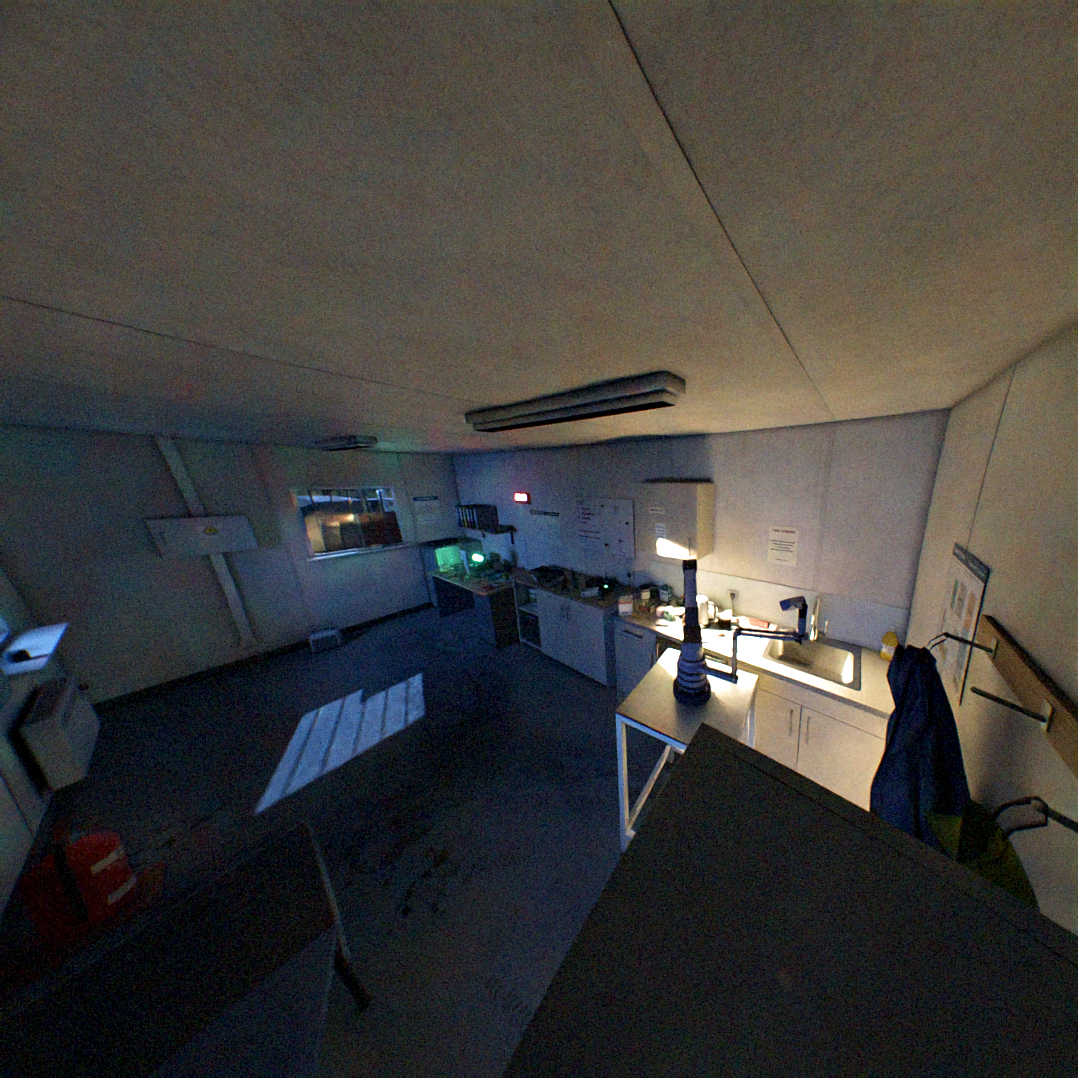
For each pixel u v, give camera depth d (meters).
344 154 0.319
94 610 2.973
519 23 0.231
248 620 3.519
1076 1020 0.197
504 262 0.441
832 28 0.236
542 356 0.771
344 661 3.528
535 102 0.268
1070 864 0.555
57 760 2.161
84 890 1.658
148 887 1.808
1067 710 0.538
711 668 1.479
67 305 0.679
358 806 2.040
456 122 0.284
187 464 3.170
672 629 2.276
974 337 0.743
